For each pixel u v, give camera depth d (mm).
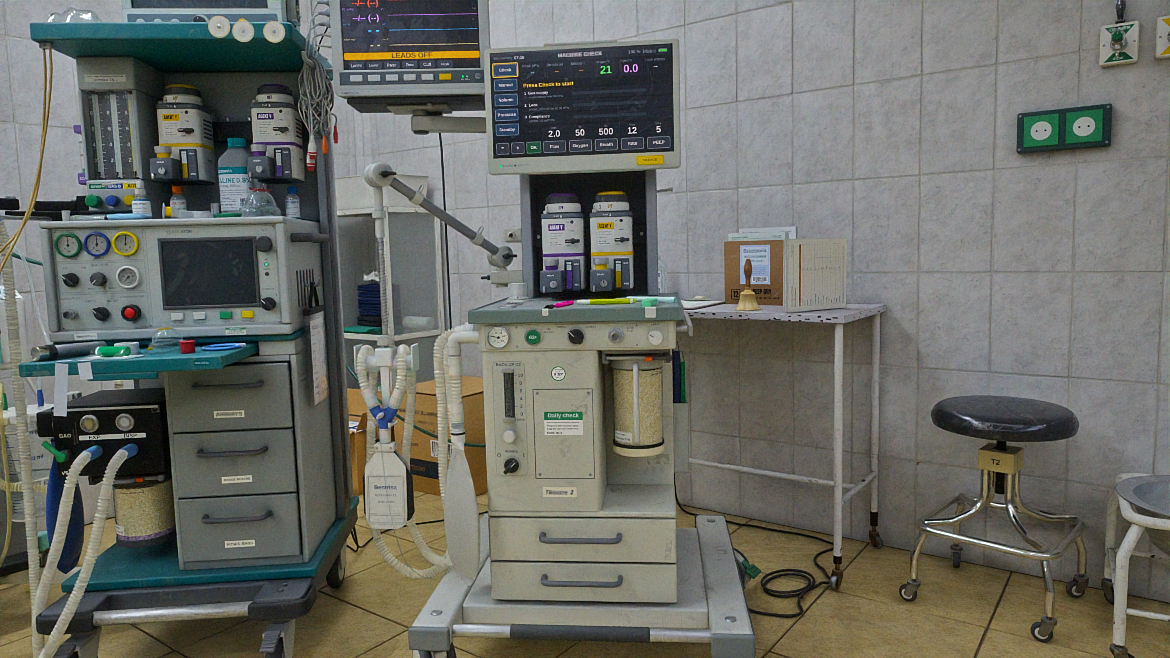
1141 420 2093
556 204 1955
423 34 1923
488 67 1897
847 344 2551
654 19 2865
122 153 1987
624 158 1886
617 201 1945
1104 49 2045
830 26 2486
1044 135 2129
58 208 1956
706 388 2882
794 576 2326
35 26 1775
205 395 1825
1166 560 2089
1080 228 2134
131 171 1993
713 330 2842
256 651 1971
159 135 1987
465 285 3589
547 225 1955
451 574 1899
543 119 1896
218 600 1840
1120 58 2026
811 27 2522
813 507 2675
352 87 1923
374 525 1890
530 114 1898
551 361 1673
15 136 2728
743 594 1779
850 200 2501
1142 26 2011
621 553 1699
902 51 2364
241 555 1869
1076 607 2085
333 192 2149
